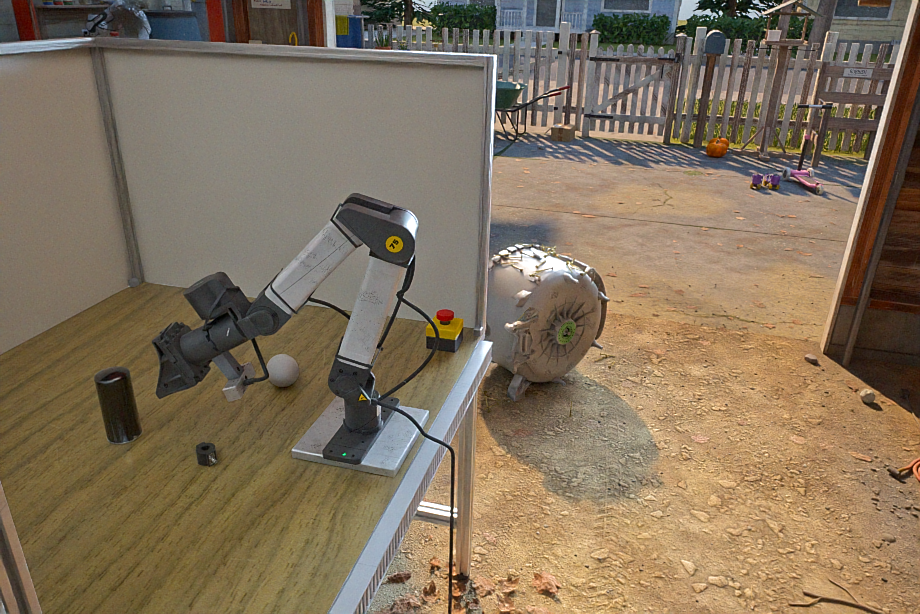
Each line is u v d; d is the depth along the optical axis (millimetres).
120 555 968
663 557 2021
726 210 5390
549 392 2852
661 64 7557
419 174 1533
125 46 1578
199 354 1134
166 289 1822
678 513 2198
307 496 1089
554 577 1941
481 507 2199
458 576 1927
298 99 1539
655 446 2523
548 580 1909
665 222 5063
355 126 1529
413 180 1543
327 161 1580
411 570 1955
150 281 1858
